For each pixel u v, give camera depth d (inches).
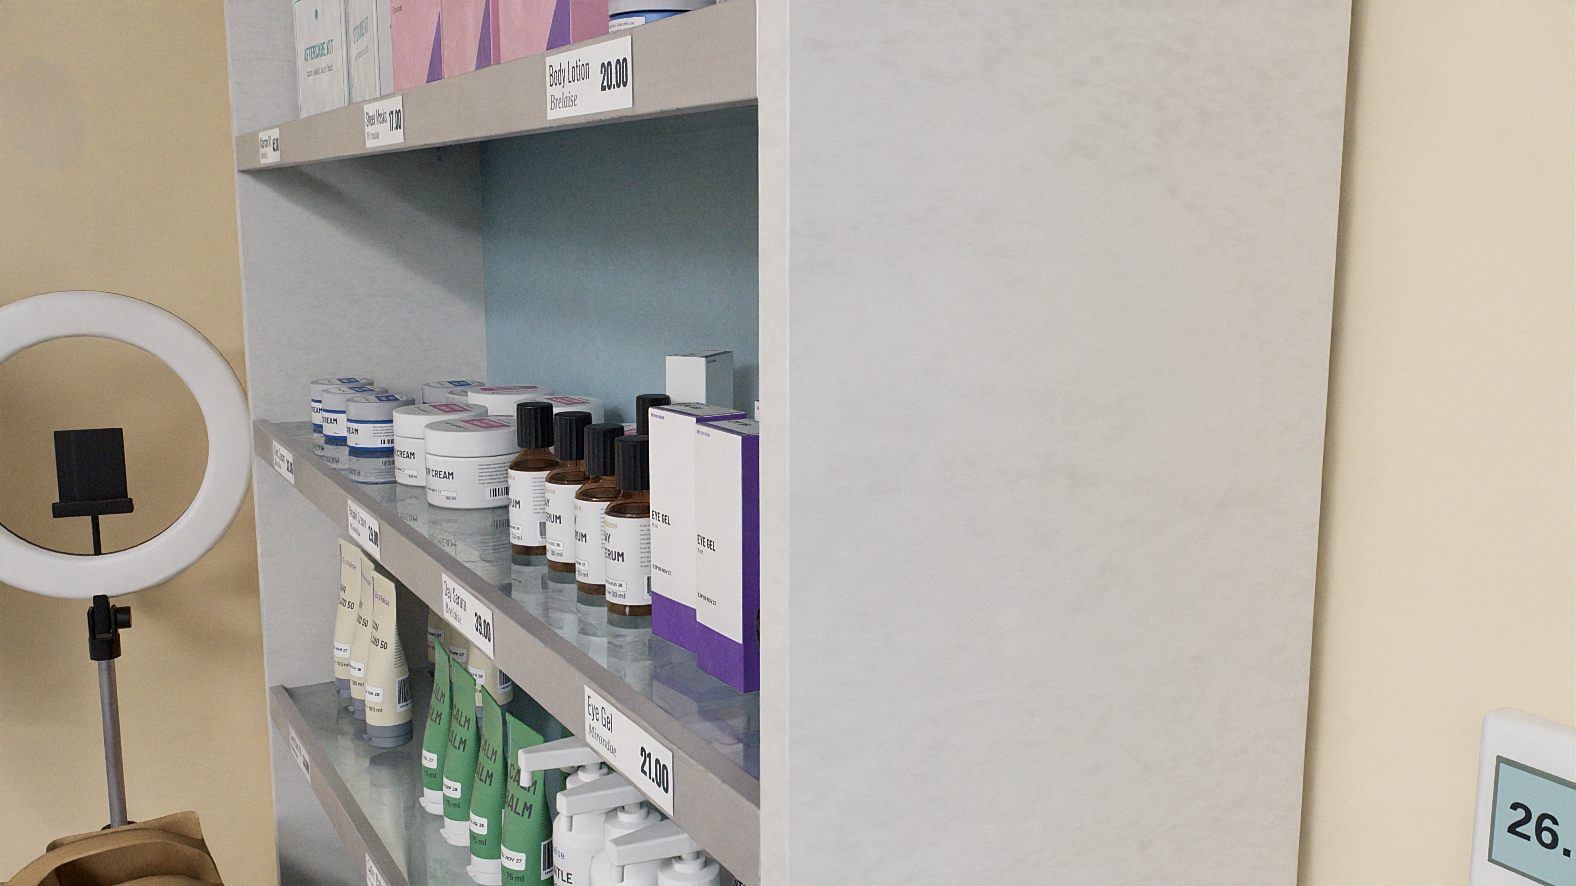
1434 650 20.21
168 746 81.01
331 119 35.56
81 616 77.80
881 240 16.59
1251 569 20.46
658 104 18.67
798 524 16.58
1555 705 18.68
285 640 52.01
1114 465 18.88
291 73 49.36
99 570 64.99
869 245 16.52
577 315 45.53
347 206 50.92
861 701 17.39
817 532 16.72
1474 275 19.20
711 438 22.59
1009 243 17.51
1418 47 19.67
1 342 62.16
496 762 36.28
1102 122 17.96
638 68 19.13
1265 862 21.53
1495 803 18.80
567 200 45.50
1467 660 19.76
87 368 76.21
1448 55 19.28
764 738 17.44
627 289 41.83
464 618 28.58
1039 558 18.47
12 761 77.13
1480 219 19.06
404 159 51.66
